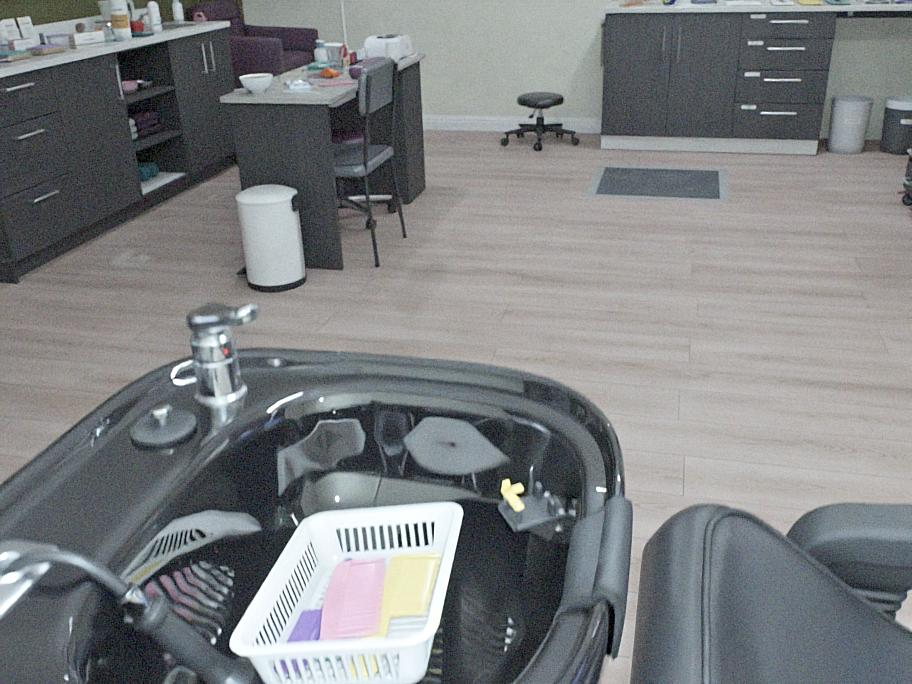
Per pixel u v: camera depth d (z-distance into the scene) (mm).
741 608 844
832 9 5053
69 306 3577
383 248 4111
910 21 5481
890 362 2901
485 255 3978
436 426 1023
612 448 861
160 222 4606
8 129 3684
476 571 978
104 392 2882
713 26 5263
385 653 747
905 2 4975
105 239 4372
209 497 916
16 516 819
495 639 885
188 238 4343
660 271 3727
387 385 1034
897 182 4864
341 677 789
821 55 5184
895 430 2516
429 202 4785
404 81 4507
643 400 2722
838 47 5645
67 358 3127
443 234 4273
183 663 781
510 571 957
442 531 986
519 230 4293
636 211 4518
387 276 3774
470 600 944
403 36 4529
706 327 3197
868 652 906
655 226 4284
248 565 956
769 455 2419
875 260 3767
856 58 5646
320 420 1039
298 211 3634
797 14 5123
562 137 6137
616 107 5608
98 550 774
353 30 6385
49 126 3923
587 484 835
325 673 764
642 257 3890
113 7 4445
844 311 3289
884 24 5524
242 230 3582
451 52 6277
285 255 3598
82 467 897
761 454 2425
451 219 4491
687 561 855
